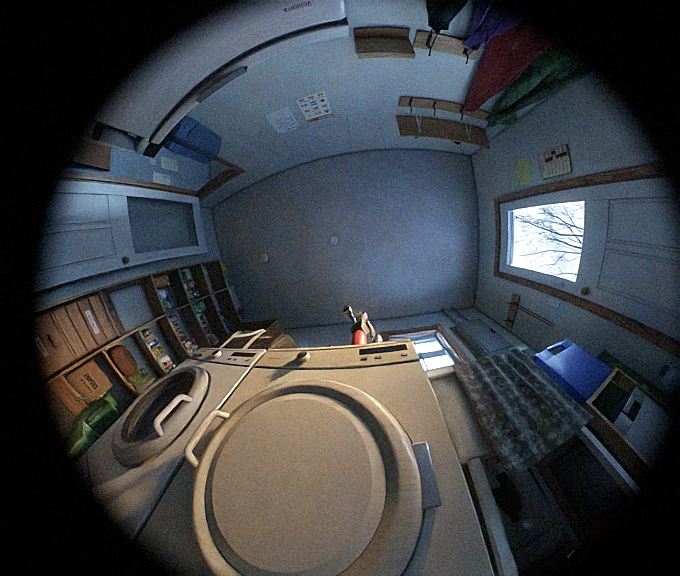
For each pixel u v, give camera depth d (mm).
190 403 249
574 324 540
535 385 285
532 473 192
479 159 1093
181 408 215
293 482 136
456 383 438
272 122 579
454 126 711
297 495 116
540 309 892
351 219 1654
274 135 732
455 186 1418
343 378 431
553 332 745
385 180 1450
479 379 397
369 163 1360
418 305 2089
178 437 159
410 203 1558
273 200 1512
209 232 1490
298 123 683
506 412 256
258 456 168
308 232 1709
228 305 1737
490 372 409
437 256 1810
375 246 1785
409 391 354
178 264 1047
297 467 162
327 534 66
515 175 761
